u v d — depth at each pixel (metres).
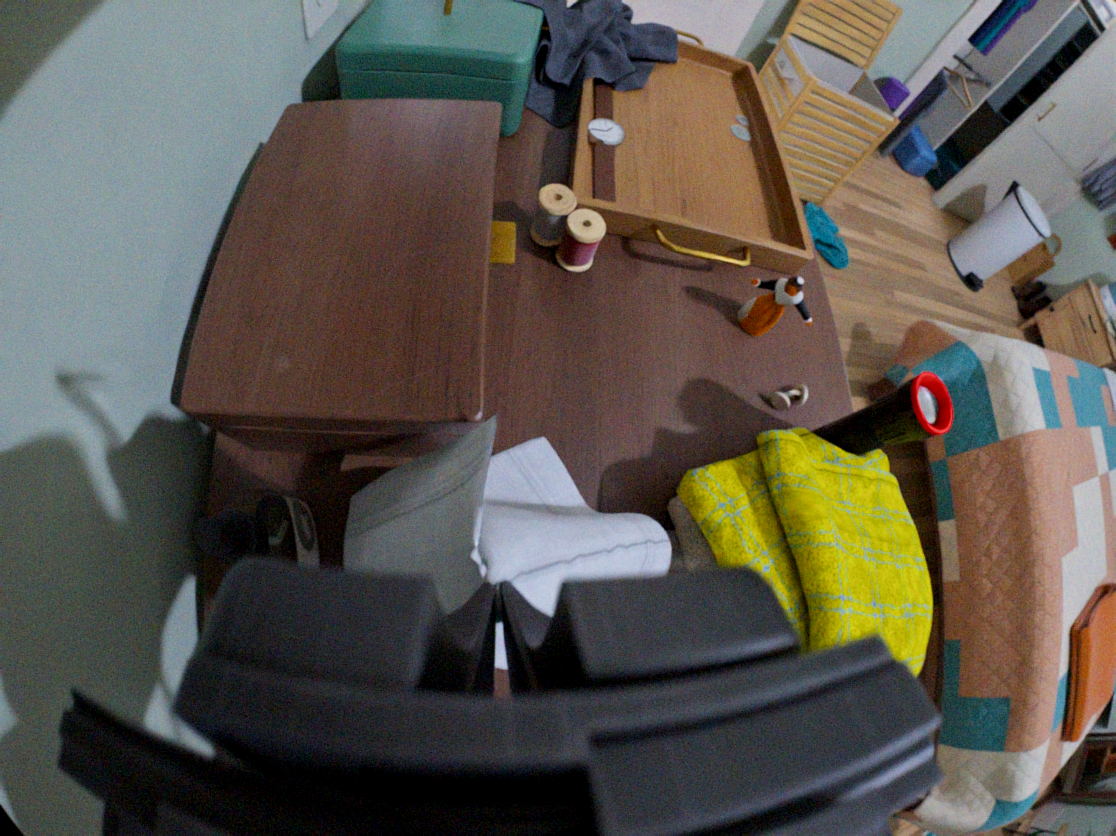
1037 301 2.162
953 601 0.999
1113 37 0.755
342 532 0.227
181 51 0.133
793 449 0.243
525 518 0.176
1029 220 1.558
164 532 0.180
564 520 0.192
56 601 0.074
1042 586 0.746
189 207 0.193
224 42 0.169
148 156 0.140
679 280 0.351
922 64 1.354
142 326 0.165
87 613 0.094
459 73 0.292
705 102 0.451
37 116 0.051
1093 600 0.743
